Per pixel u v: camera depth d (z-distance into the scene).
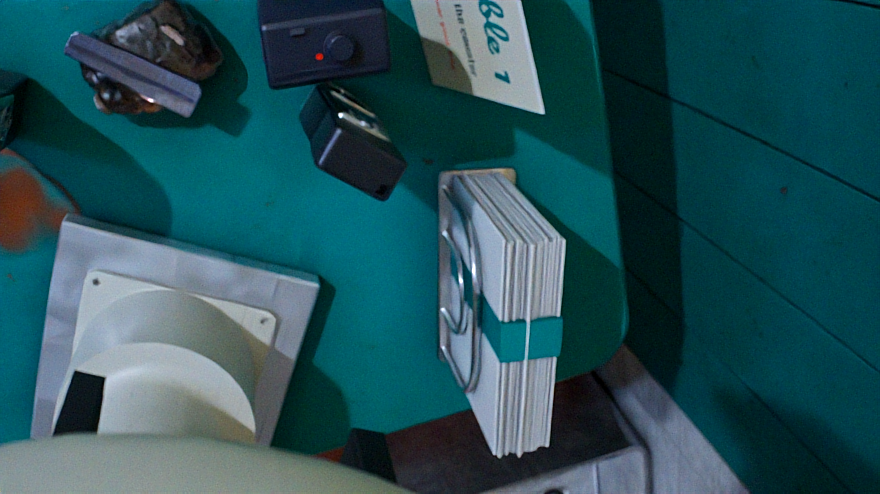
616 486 1.451
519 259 0.423
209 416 0.436
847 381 0.654
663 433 1.180
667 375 1.089
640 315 1.142
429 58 0.483
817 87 0.600
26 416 0.522
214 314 0.486
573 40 0.506
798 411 0.751
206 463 0.059
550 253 0.425
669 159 0.917
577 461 1.233
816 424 0.720
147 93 0.419
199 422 0.418
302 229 0.516
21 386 0.511
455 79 0.462
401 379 0.582
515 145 0.527
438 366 0.585
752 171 0.737
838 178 0.611
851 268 0.614
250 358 0.505
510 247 0.416
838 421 0.680
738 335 0.848
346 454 0.100
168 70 0.418
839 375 0.665
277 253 0.519
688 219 0.906
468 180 0.510
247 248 0.512
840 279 0.633
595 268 0.583
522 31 0.370
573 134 0.534
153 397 0.411
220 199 0.494
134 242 0.472
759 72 0.679
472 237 0.464
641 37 0.903
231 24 0.452
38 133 0.448
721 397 0.927
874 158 0.552
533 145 0.530
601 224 0.568
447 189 0.515
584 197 0.556
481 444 1.311
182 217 0.493
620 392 1.348
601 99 0.528
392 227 0.531
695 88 0.807
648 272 1.071
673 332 1.033
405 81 0.492
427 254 0.545
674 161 0.905
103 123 0.456
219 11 0.447
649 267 1.063
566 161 0.541
